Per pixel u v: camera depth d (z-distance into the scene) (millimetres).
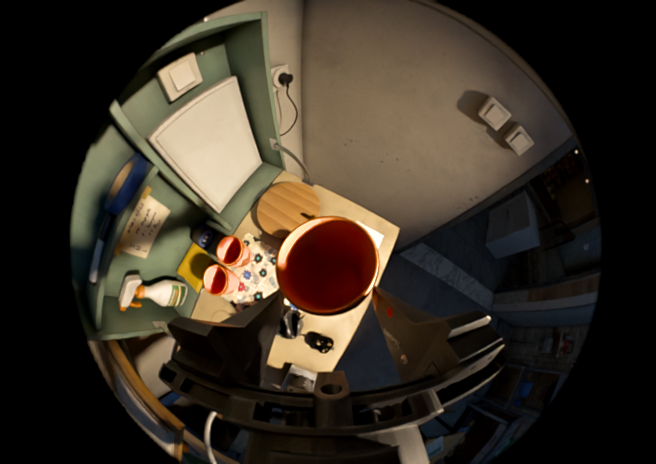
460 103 250
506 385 802
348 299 168
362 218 483
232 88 194
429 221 815
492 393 920
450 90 233
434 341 51
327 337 361
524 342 956
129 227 151
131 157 91
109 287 102
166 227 267
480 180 427
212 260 386
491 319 1333
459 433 379
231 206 441
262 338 78
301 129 645
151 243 229
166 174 150
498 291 1411
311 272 168
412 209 811
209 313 346
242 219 435
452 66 161
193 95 143
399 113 397
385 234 478
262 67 163
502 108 159
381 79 307
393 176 682
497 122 203
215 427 441
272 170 495
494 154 307
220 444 351
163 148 147
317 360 357
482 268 1503
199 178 282
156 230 235
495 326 1313
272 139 375
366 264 145
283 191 448
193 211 345
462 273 1437
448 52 127
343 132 581
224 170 349
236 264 326
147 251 221
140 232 186
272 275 402
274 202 435
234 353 52
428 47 143
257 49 119
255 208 449
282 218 425
